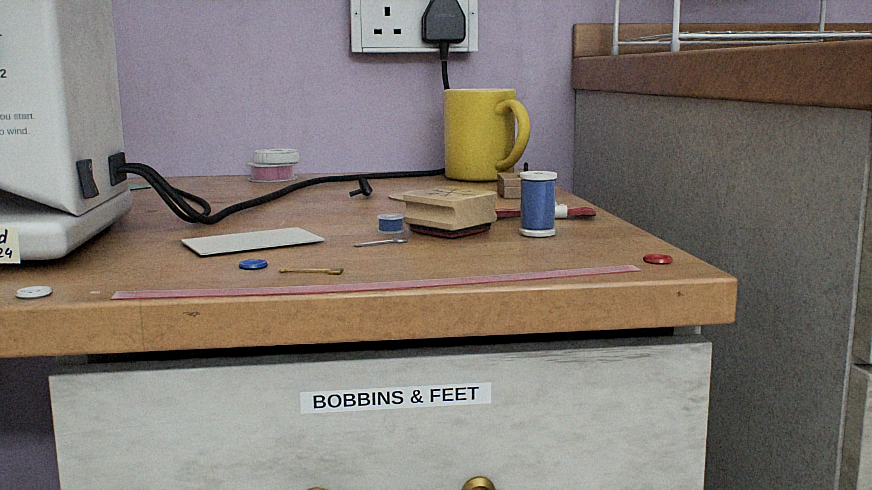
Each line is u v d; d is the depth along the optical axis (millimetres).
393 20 930
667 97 727
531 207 571
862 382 469
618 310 455
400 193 777
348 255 524
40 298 430
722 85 609
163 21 935
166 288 448
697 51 652
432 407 476
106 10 593
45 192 501
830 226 491
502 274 470
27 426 1010
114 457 459
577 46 982
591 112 946
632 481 501
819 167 500
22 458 1017
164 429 459
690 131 681
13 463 1017
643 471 500
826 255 496
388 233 594
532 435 487
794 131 526
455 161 868
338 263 503
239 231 608
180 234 598
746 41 969
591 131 948
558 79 1002
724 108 620
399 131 992
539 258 511
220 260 514
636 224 813
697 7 1005
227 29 945
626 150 835
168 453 462
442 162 1006
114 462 460
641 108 790
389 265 496
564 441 490
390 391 470
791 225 533
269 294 432
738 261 606
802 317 524
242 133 970
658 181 753
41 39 484
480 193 587
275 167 881
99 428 455
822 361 504
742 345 604
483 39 982
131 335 425
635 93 795
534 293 447
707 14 1008
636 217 813
